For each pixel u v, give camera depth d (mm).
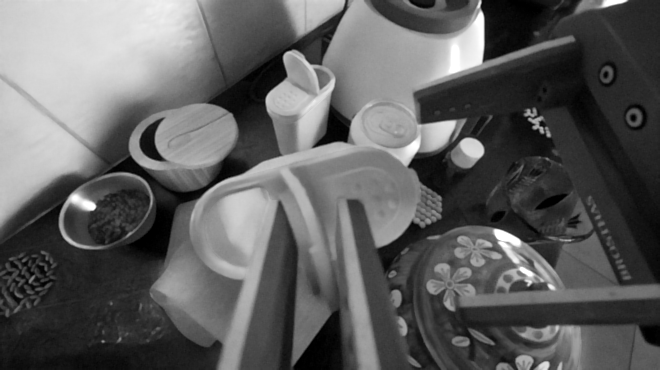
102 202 323
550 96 109
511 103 123
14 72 238
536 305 77
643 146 82
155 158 350
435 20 273
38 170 297
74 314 281
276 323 50
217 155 307
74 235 289
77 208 304
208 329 262
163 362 270
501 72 108
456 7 304
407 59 296
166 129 316
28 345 266
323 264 67
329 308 78
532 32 611
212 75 411
